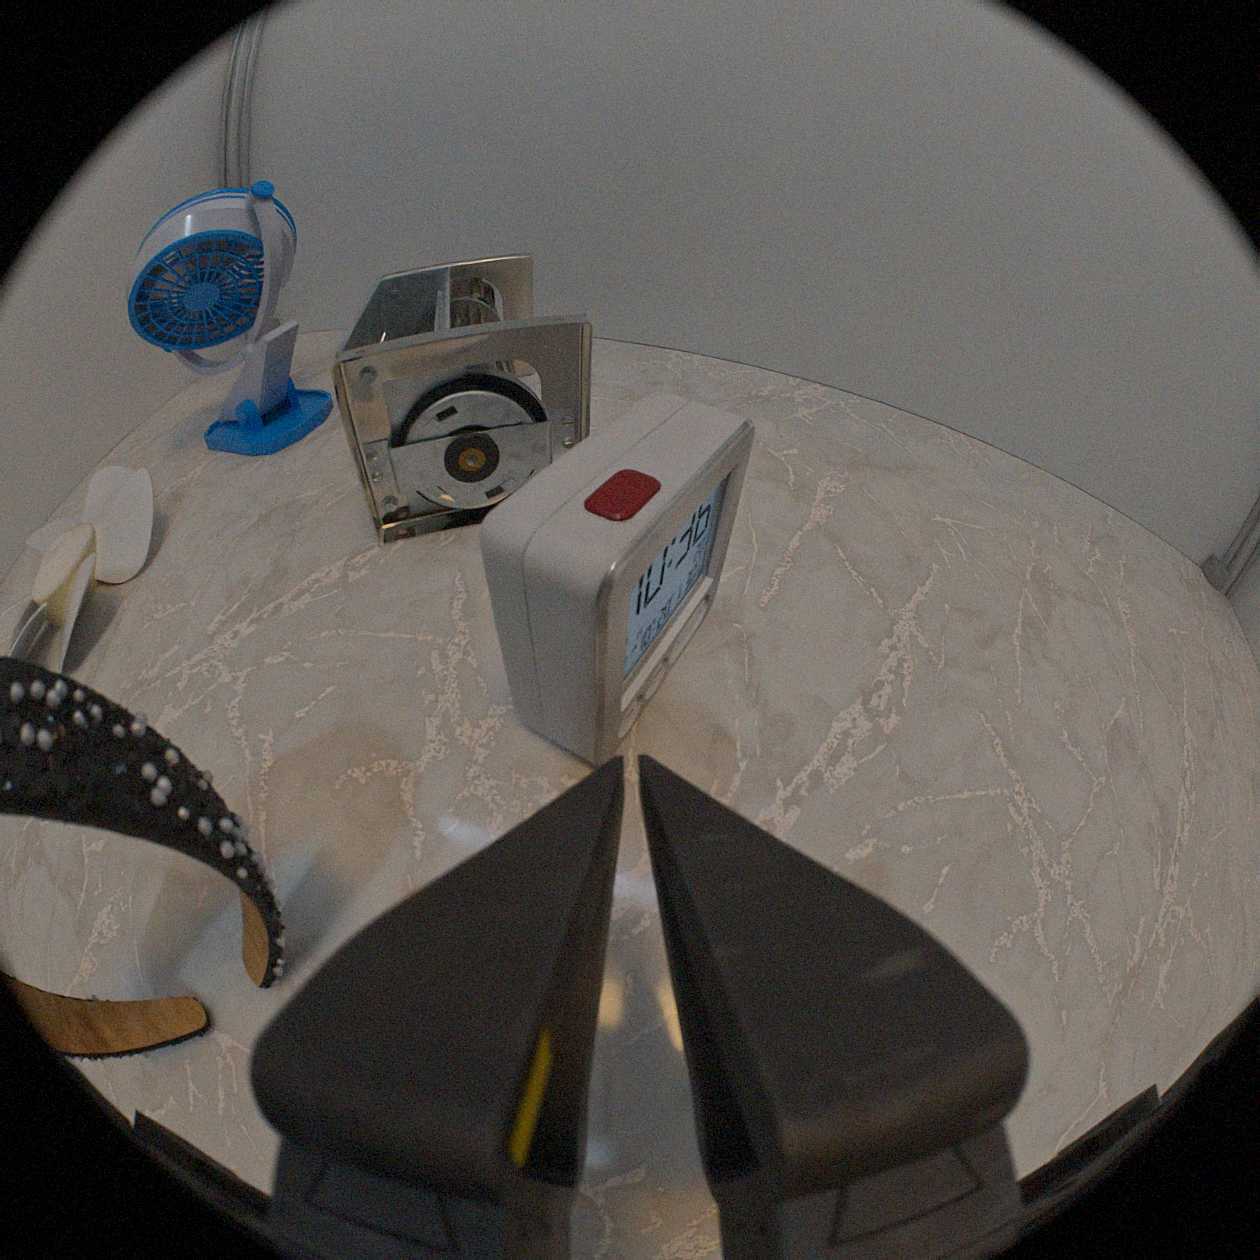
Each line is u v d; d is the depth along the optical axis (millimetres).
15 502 195
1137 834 153
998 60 104
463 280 296
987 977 124
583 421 230
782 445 318
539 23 182
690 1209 77
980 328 306
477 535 243
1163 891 130
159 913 110
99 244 161
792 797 171
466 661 197
